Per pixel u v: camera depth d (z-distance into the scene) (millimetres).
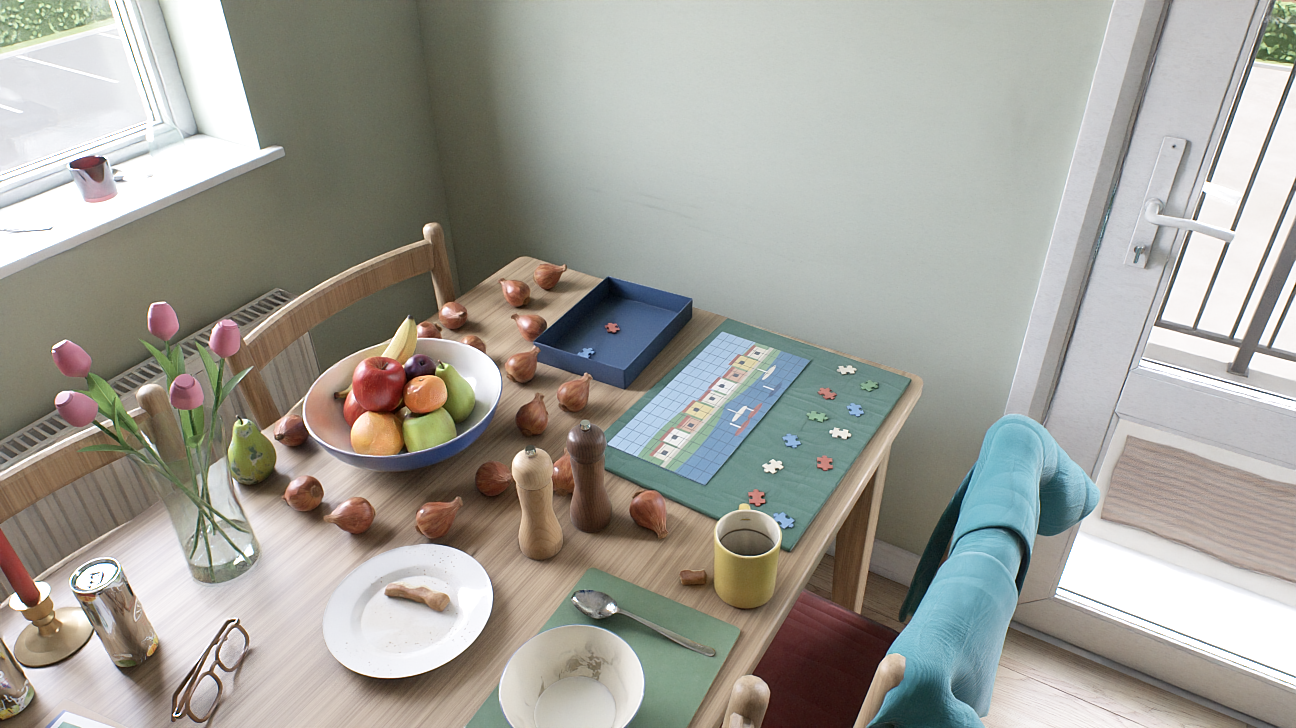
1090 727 1807
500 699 943
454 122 2148
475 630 1083
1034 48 1406
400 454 1361
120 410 1059
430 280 2339
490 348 1602
